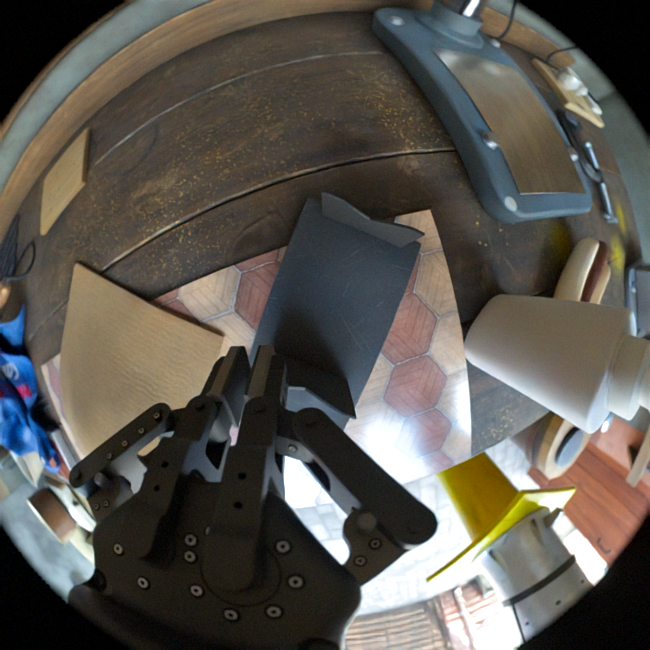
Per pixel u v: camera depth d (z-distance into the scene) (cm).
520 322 12.8
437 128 15.9
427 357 18.5
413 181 16.9
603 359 5.6
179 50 12.9
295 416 8.1
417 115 15.8
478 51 10.6
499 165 13.4
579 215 16.3
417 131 16.1
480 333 16.5
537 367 9.9
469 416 19.3
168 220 17.4
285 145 16.5
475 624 72.9
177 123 15.9
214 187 17.0
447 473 40.8
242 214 17.4
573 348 7.7
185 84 15.0
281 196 17.2
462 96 12.4
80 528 32.8
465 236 17.4
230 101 15.7
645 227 18.3
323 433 7.5
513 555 15.1
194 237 17.7
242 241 17.7
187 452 6.2
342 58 14.7
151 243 17.7
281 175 16.9
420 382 18.8
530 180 13.2
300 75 15.2
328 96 15.7
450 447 19.8
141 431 7.0
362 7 11.5
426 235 17.2
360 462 6.5
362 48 14.3
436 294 17.8
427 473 20.2
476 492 31.0
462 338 18.3
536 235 17.1
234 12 9.6
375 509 5.1
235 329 18.4
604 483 44.2
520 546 15.5
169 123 15.8
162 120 15.7
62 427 21.3
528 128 12.2
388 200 17.2
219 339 18.0
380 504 5.2
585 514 45.8
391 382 18.8
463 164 16.4
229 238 17.7
